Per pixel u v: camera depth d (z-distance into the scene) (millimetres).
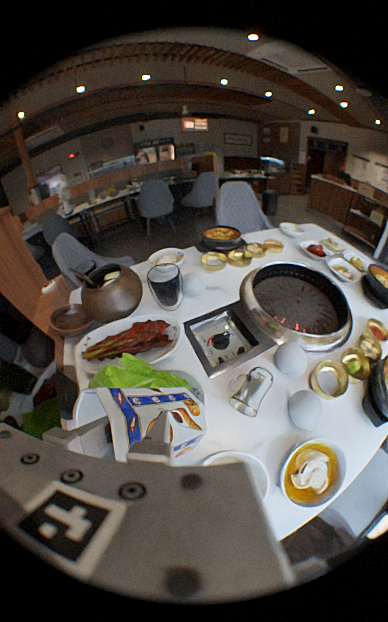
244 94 1429
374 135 1344
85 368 344
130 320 436
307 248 643
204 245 648
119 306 409
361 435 214
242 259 627
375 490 353
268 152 4853
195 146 4478
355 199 2107
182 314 480
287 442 250
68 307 478
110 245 2599
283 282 582
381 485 354
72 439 55
